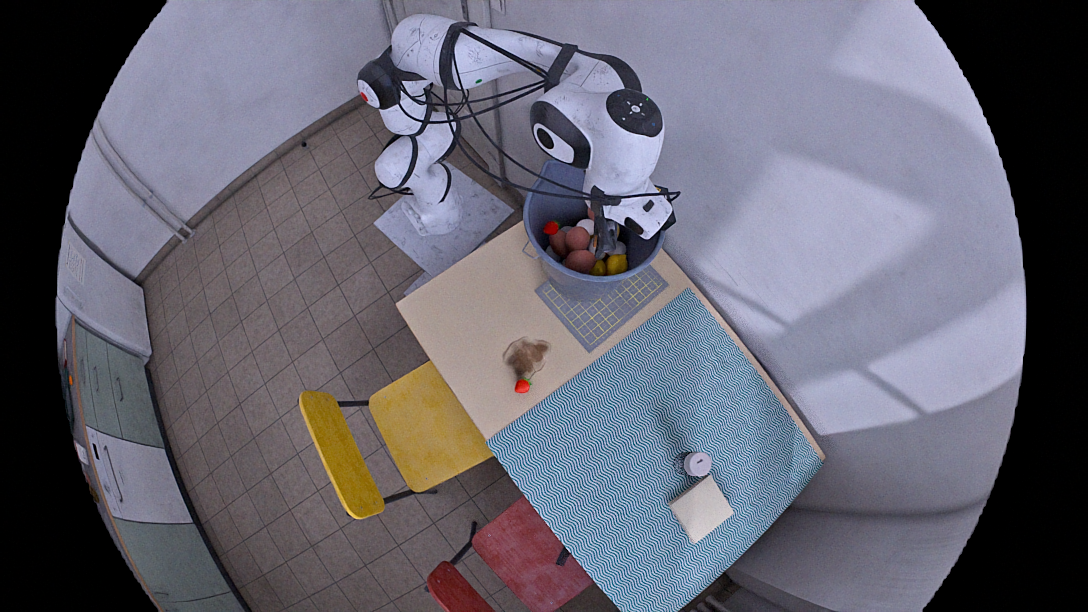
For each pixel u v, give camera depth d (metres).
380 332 1.828
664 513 0.910
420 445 1.239
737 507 0.910
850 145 0.501
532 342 1.052
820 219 0.652
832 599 0.701
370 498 0.966
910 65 0.297
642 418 0.989
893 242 0.519
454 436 1.252
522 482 0.936
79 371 0.859
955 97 0.237
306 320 1.840
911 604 0.361
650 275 1.115
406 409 1.276
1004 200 0.214
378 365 1.777
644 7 0.671
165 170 1.560
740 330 1.105
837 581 0.755
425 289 1.095
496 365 1.031
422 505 1.582
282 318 1.841
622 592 0.843
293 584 1.407
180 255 1.965
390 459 1.642
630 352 1.045
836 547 0.904
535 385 1.016
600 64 0.494
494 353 1.041
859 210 0.557
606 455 0.959
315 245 1.977
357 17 1.766
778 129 0.618
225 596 1.162
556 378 1.022
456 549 1.523
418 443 1.241
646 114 0.424
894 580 0.532
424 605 1.428
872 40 0.334
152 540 0.906
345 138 2.225
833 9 0.356
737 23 0.532
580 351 1.046
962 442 0.467
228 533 1.455
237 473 1.570
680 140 0.867
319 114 2.167
